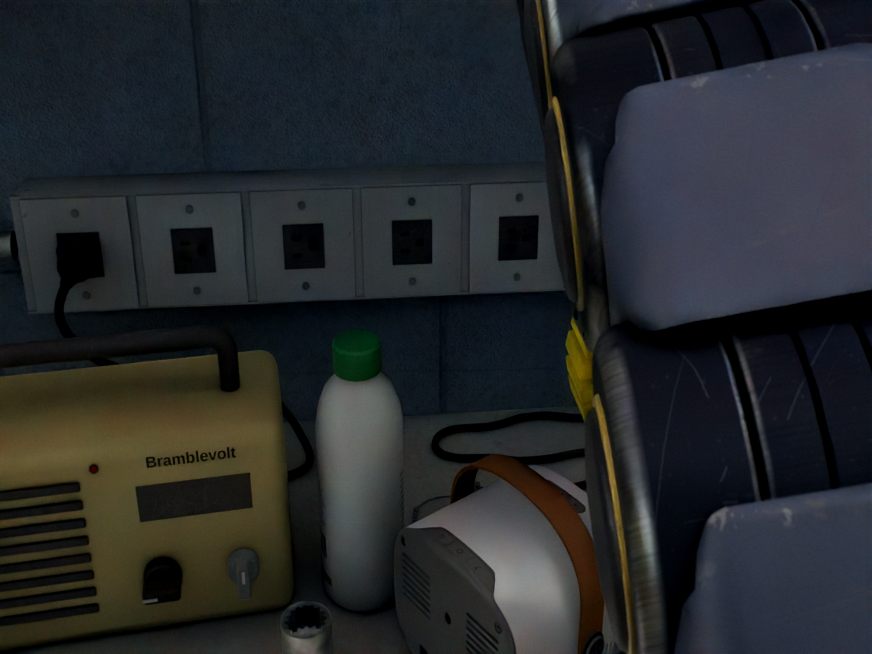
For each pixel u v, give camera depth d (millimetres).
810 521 127
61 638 712
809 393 134
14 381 731
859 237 144
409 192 856
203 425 686
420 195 858
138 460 673
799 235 146
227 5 827
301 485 876
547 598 622
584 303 181
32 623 702
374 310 942
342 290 883
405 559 677
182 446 677
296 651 667
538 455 915
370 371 687
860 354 136
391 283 886
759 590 126
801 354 139
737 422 134
